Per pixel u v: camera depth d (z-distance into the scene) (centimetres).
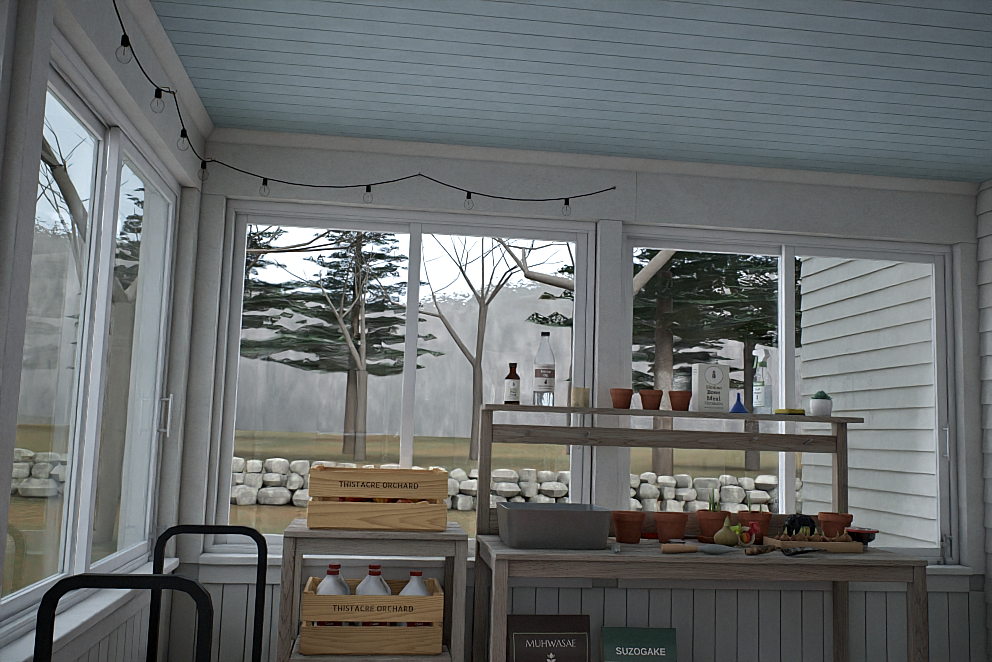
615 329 360.8
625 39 257.3
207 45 270.7
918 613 303.0
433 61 276.9
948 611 367.0
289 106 319.8
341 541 296.7
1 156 172.1
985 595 369.6
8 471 173.9
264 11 247.3
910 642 304.5
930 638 364.7
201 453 335.2
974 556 370.4
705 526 334.6
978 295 383.0
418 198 355.8
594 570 291.0
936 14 236.4
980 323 380.9
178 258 333.1
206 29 259.8
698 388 346.0
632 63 273.6
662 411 338.0
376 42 264.7
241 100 315.6
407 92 302.9
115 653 257.2
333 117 329.6
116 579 177.4
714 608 354.5
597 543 302.7
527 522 299.7
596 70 279.6
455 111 319.3
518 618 311.2
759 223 373.3
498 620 284.8
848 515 339.3
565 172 364.7
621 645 313.0
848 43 255.1
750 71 276.6
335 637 296.1
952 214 385.1
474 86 295.8
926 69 270.9
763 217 373.8
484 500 338.3
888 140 334.6
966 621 367.4
